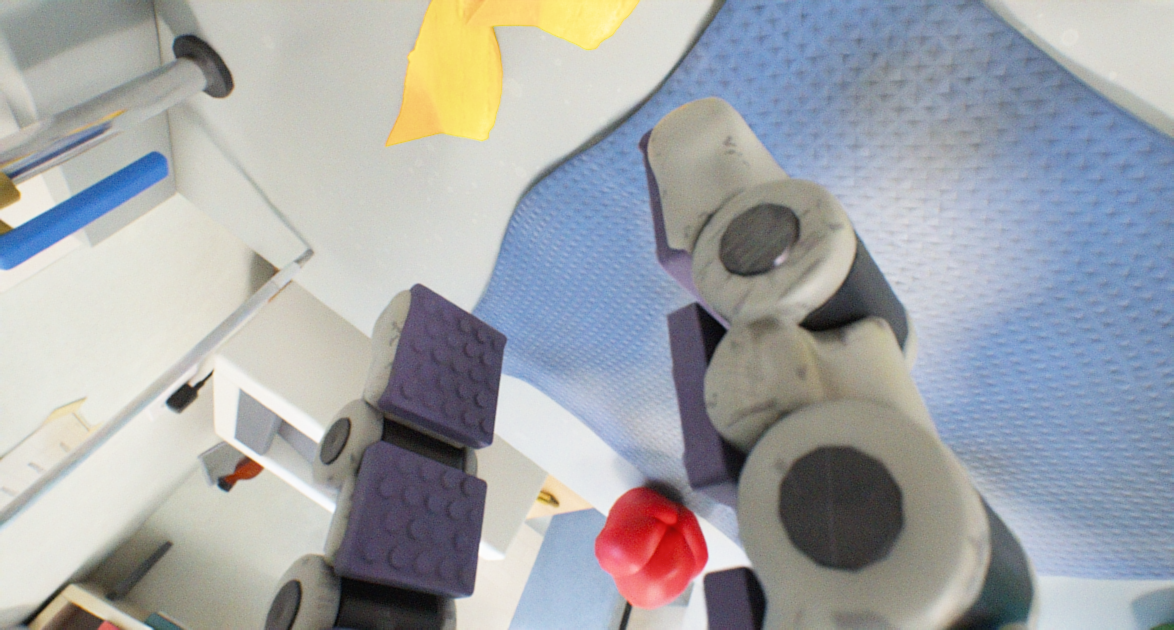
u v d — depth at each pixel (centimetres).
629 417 36.2
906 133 17.1
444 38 22.0
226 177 38.0
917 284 20.5
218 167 37.5
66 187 32.7
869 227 19.8
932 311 21.0
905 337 5.7
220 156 36.4
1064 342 19.7
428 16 21.8
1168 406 19.7
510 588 344.0
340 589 7.3
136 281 51.7
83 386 58.0
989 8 14.3
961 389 23.1
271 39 26.9
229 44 28.4
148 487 118.7
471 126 24.7
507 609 338.2
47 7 24.3
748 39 17.1
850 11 15.6
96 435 29.7
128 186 25.6
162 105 28.2
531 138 24.2
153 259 51.5
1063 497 24.7
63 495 77.2
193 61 29.1
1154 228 16.1
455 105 24.2
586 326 31.4
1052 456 23.4
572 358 34.3
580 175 23.8
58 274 41.3
